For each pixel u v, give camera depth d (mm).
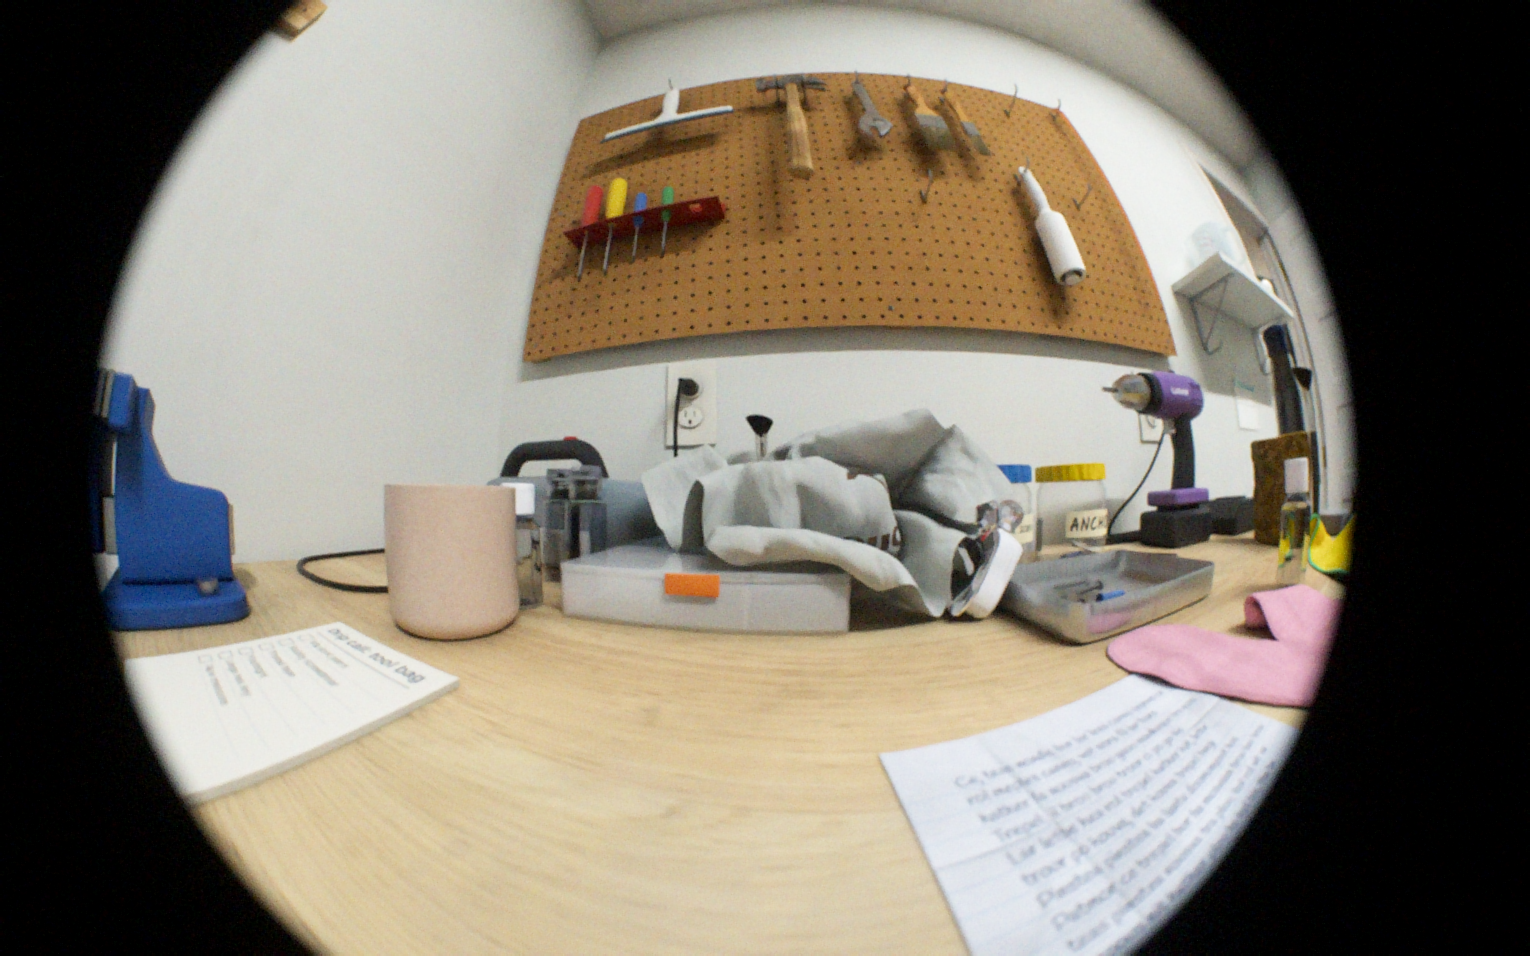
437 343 440
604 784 74
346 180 219
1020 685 102
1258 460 118
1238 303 206
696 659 162
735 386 501
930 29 453
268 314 178
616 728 102
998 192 406
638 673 145
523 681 126
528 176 568
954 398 438
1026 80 396
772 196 485
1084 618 115
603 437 538
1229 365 276
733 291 486
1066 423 396
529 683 125
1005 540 180
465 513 158
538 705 110
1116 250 350
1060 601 131
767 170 490
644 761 86
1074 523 252
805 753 90
